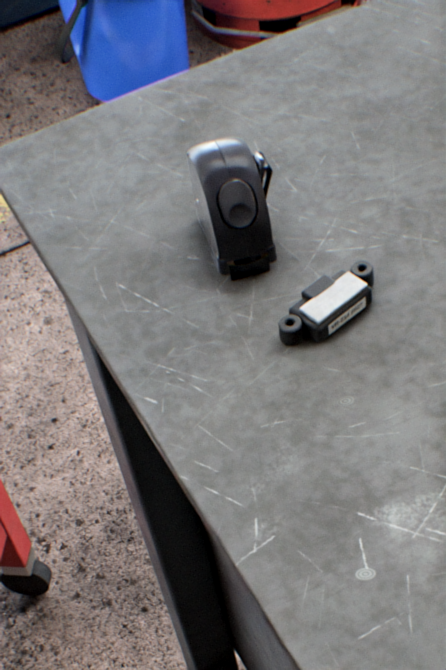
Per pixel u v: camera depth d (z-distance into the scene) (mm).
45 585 1614
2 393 1851
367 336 666
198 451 630
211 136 771
